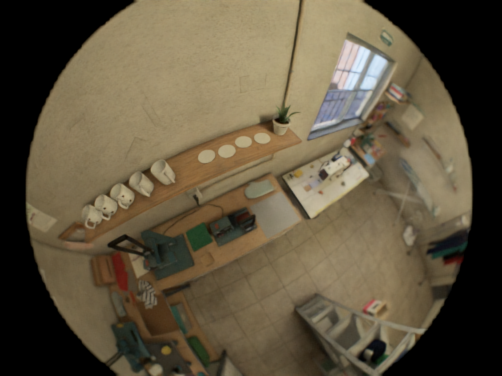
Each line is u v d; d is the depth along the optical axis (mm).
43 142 154
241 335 1340
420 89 814
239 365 1106
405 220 1906
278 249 1869
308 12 265
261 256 1829
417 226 1688
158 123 488
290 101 729
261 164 1180
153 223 1123
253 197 1298
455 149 612
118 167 523
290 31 349
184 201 1102
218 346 1248
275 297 1582
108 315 690
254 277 1705
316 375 923
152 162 632
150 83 339
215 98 529
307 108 842
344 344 672
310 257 1808
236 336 1332
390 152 1911
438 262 1112
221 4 197
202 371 642
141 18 133
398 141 1662
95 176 464
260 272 1734
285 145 705
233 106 608
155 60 283
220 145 701
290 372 1014
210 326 1385
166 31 217
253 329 1382
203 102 519
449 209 923
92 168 425
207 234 1157
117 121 369
